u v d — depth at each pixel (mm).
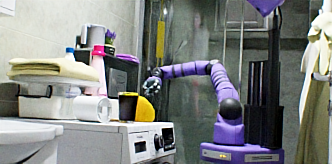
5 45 1819
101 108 1668
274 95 2006
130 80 2892
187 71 2421
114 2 2876
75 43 2390
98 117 1651
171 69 2439
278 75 2025
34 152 1342
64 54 2281
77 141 1607
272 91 2008
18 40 1903
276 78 2013
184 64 2437
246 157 1885
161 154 1894
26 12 1952
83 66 1854
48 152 1491
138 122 1958
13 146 1178
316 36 2385
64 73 1685
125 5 3059
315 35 2397
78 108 1685
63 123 1628
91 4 2559
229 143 2004
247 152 1892
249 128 2204
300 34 3879
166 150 1968
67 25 2301
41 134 1246
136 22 3277
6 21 1820
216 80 2235
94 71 1912
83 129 1603
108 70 2550
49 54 2144
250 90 2228
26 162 1370
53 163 1524
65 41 2287
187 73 2428
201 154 2073
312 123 2280
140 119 2006
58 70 1717
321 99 2229
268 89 2020
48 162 1493
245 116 2235
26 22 1954
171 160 2071
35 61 1710
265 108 2127
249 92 2233
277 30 2023
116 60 2658
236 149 1890
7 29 1828
